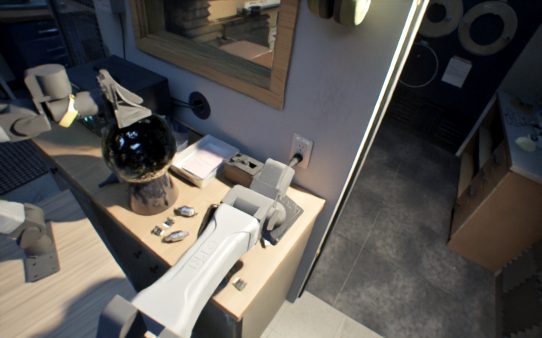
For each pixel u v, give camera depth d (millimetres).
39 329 566
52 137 962
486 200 1637
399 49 617
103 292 651
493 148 2335
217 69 882
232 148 1020
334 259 1787
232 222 368
